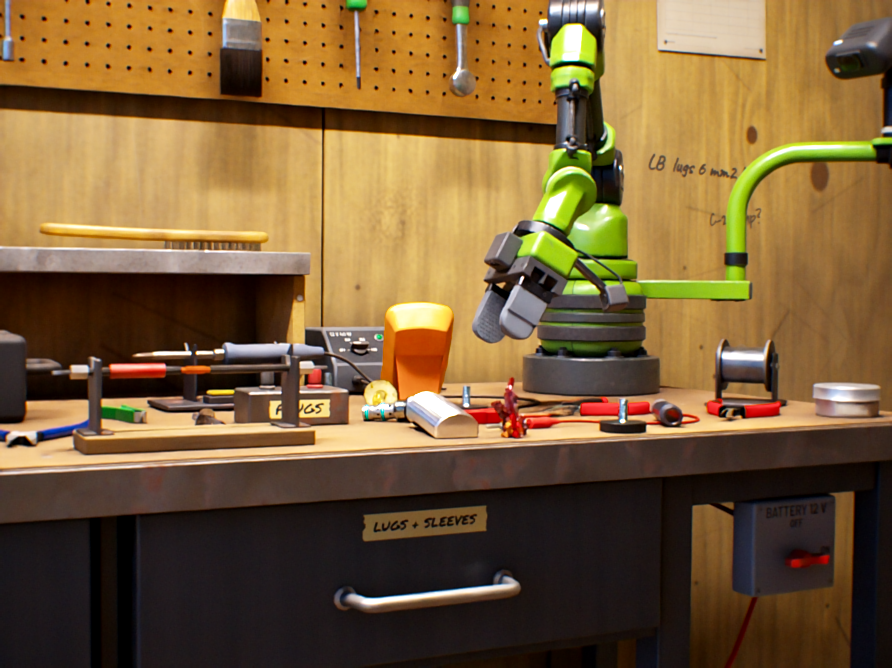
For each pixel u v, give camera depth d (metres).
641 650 1.257
